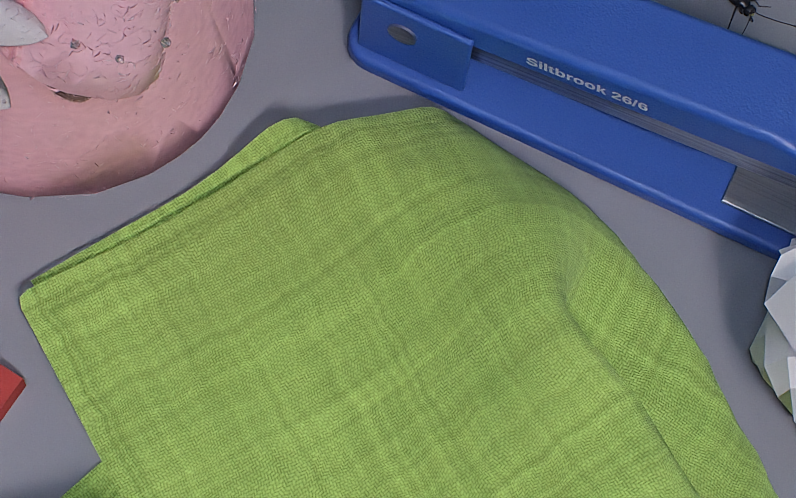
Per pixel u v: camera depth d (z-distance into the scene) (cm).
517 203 49.3
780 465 50.6
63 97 44.9
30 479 49.6
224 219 51.4
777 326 48.8
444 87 52.8
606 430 47.0
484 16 49.7
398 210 50.0
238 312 50.9
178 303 50.9
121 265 51.0
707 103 48.4
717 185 52.2
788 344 48.2
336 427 49.8
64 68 42.7
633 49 49.1
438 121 51.8
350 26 54.1
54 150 49.9
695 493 47.0
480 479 48.1
